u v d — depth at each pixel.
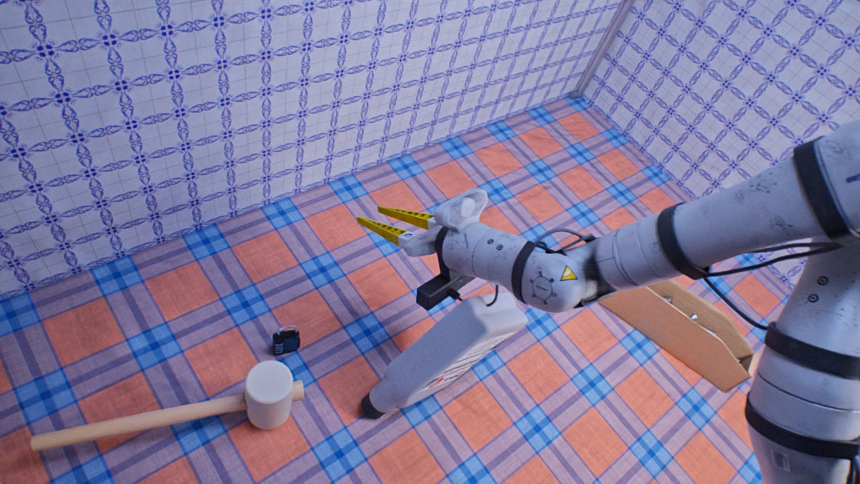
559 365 1.013
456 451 0.873
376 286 1.014
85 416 0.772
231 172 0.934
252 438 0.810
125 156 0.779
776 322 0.524
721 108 1.254
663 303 1.024
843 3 1.012
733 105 1.231
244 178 0.965
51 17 0.589
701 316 1.067
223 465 0.779
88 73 0.658
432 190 1.190
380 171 1.185
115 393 0.799
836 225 0.436
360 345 0.938
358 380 0.901
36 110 0.653
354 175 1.159
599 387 1.007
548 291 0.625
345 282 1.003
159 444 0.775
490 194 1.227
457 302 1.038
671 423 1.000
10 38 0.580
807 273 0.515
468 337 0.750
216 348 0.874
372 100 1.021
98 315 0.858
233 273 0.957
